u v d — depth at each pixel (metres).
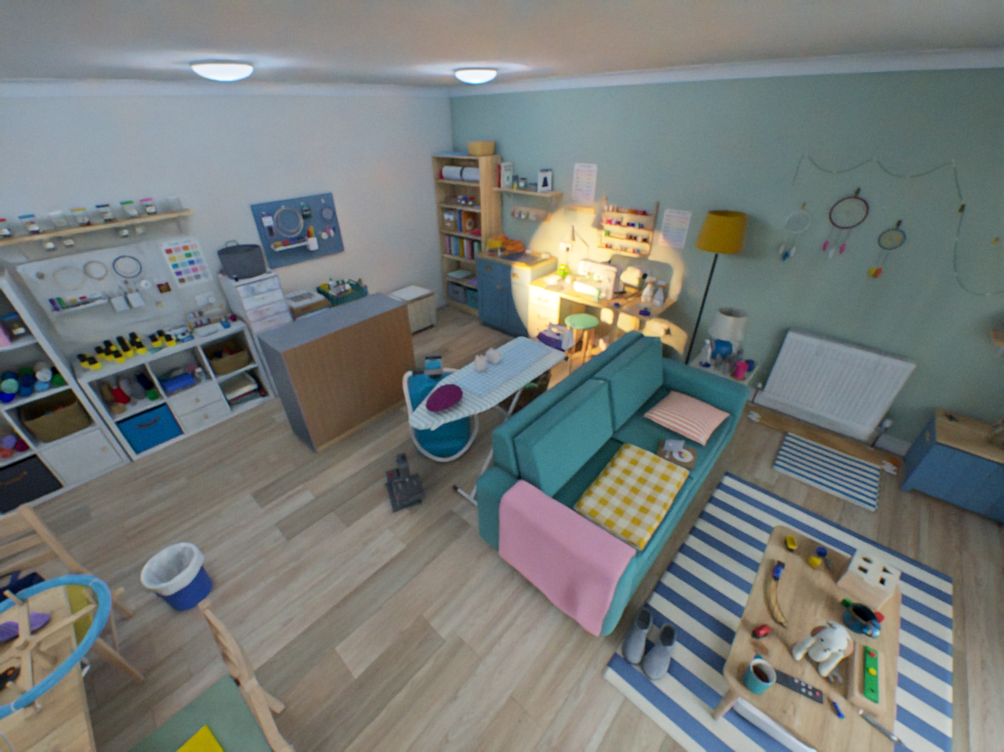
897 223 2.454
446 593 2.156
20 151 2.361
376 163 4.048
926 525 2.421
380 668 1.861
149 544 2.435
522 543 1.976
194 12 1.134
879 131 2.345
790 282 2.972
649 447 2.442
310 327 2.902
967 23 1.430
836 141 2.490
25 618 1.213
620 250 3.752
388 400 3.458
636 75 3.068
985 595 2.053
